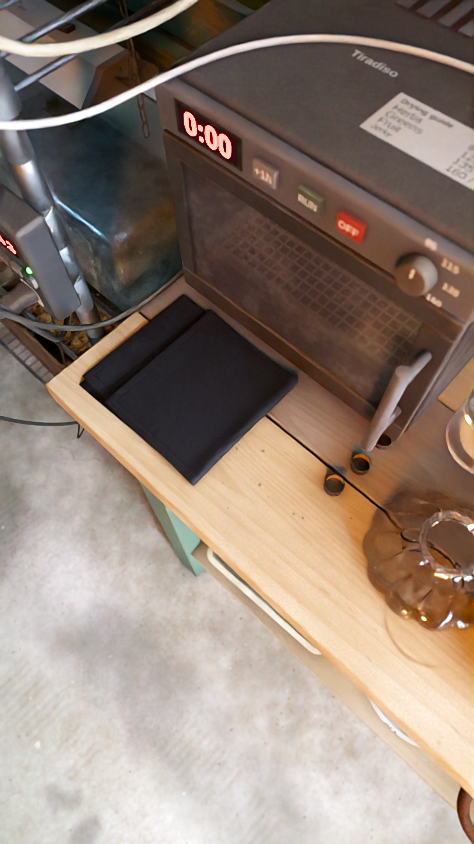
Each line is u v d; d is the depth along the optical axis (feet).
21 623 4.319
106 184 3.241
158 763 3.898
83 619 4.326
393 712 1.474
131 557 4.534
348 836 3.702
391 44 1.383
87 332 2.240
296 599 1.602
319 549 1.665
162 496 1.749
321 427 1.842
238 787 3.830
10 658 4.209
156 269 2.955
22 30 2.249
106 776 3.867
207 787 3.832
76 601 4.386
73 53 1.461
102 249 3.022
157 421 1.839
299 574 1.633
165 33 3.052
